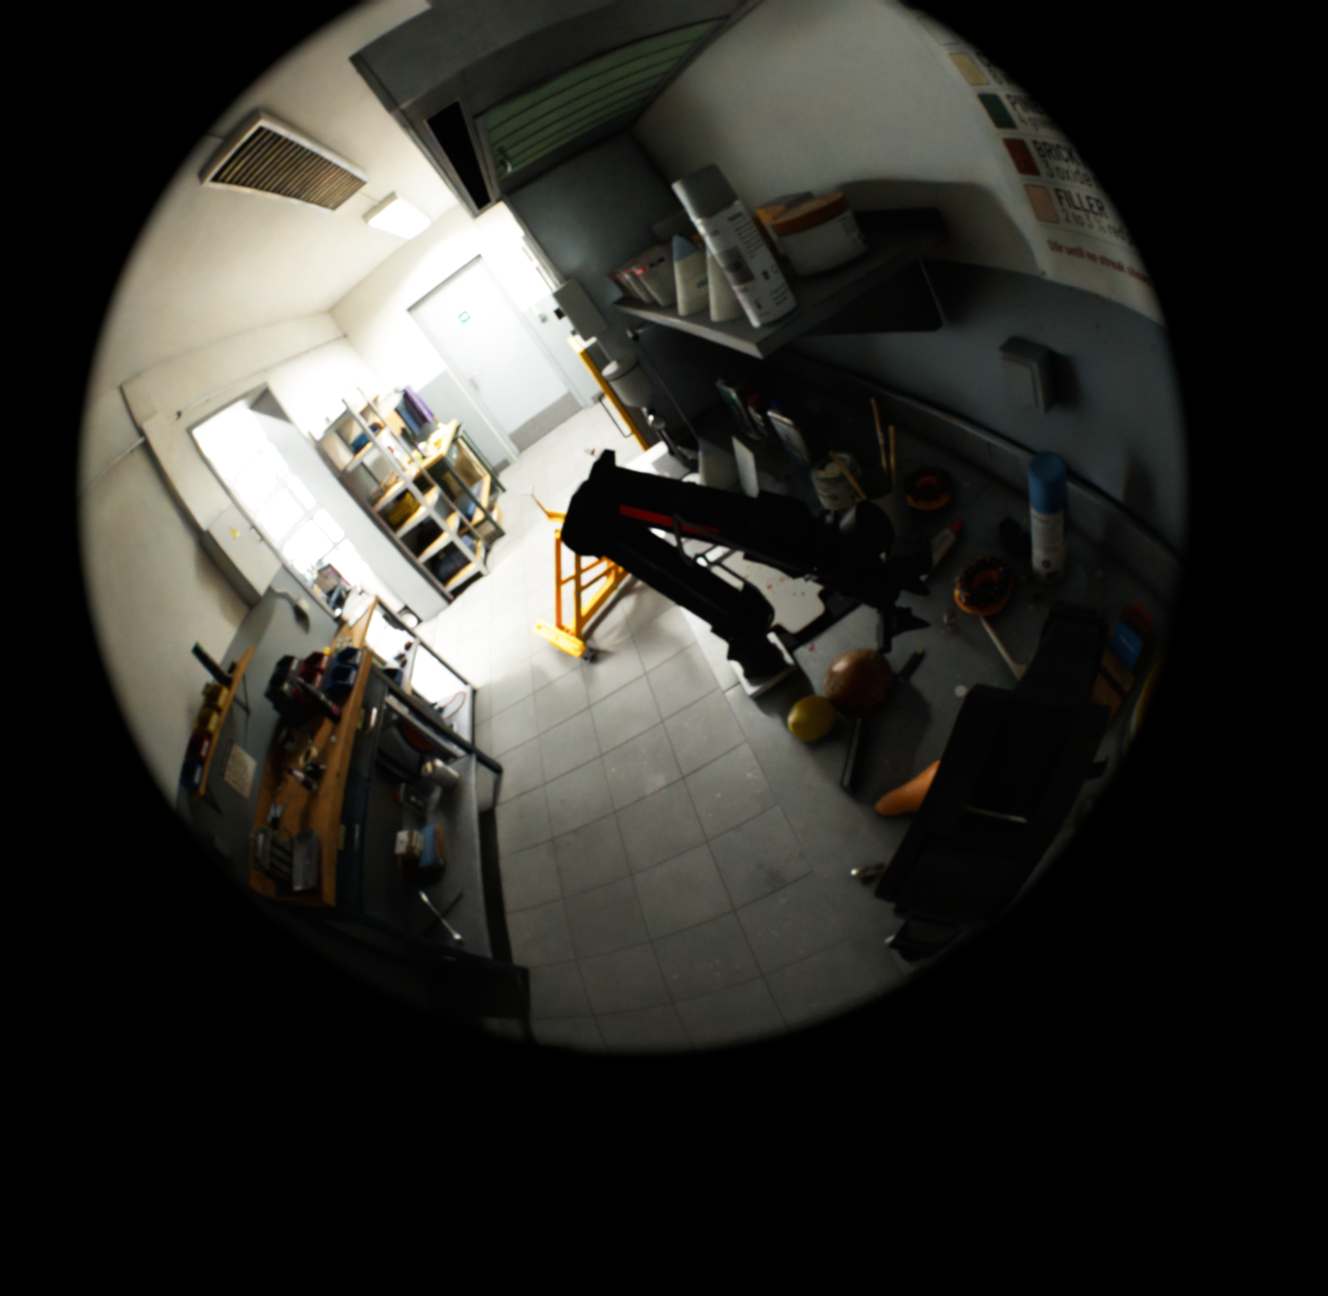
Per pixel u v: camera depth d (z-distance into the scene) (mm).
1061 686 165
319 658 1777
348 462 3580
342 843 1048
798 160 782
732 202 531
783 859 1228
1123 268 257
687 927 1161
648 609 2573
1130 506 438
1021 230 421
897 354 945
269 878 880
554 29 378
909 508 817
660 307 1028
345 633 2287
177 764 885
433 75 345
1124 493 447
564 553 3506
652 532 709
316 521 5461
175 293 1361
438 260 4796
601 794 1805
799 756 638
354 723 1476
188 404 1964
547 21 341
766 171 909
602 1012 914
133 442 1384
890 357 979
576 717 2232
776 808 1397
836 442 1160
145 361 1500
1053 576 545
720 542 607
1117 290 293
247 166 1010
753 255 556
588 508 627
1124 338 328
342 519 3418
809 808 562
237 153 917
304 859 915
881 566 574
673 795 1646
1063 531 504
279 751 1495
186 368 2019
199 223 1101
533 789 1992
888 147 548
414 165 2645
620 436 4590
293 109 989
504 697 2622
